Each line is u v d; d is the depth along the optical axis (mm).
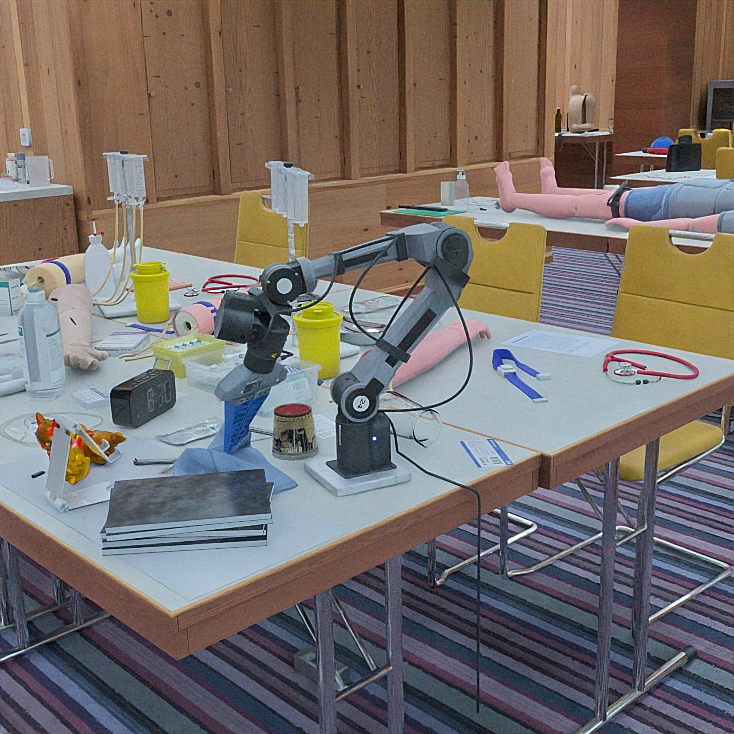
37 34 4822
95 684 2373
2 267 3626
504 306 2938
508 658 2434
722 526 3105
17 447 1816
